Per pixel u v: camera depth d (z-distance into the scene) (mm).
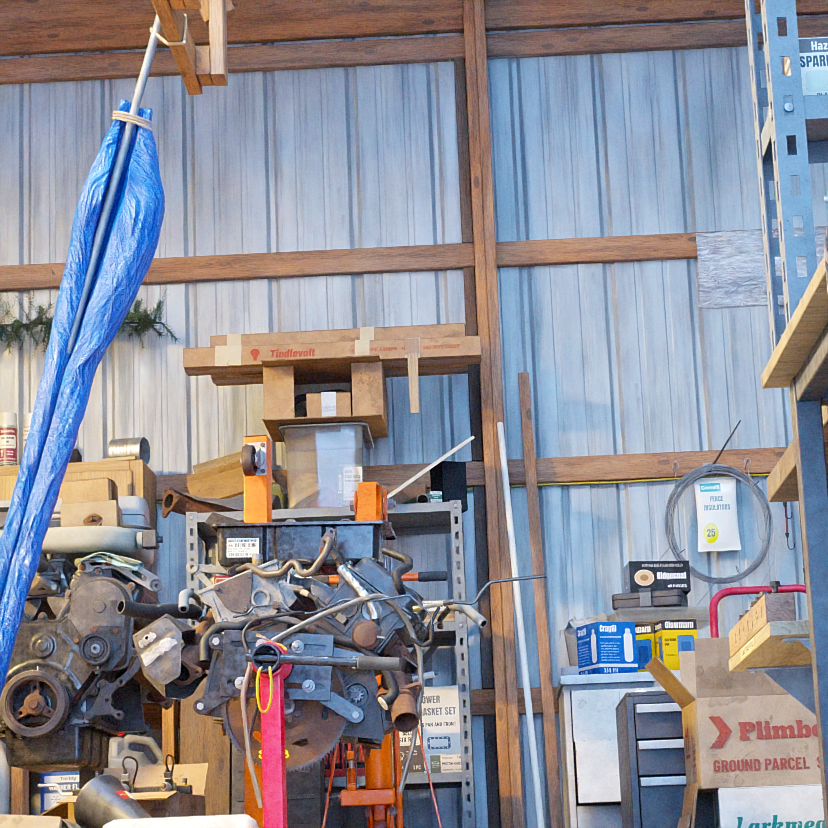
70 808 5187
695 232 7675
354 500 6447
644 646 6865
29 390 7695
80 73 7896
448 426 7614
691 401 7580
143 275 5396
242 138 7861
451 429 7604
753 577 7436
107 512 5639
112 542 5533
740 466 7483
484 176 7603
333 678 4849
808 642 2663
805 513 2534
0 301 7760
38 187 7848
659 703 5747
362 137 7840
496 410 7418
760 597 2801
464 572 7409
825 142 2689
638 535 7484
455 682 7416
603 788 6485
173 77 7920
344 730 4818
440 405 7613
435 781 6799
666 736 5701
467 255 7688
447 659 7417
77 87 7929
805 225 2494
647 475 7489
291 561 4912
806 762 5288
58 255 7788
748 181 7746
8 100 7926
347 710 4783
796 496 3169
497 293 7509
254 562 5045
